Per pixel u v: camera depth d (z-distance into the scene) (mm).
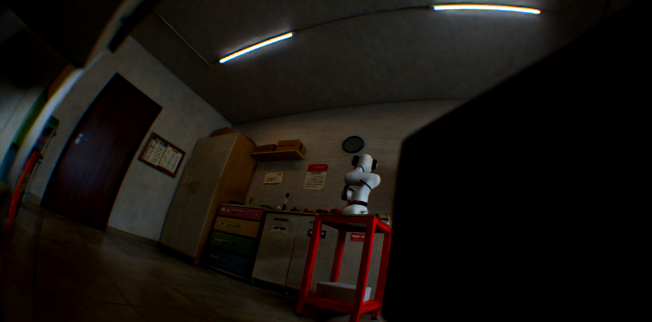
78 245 879
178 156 3104
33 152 456
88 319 296
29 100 202
